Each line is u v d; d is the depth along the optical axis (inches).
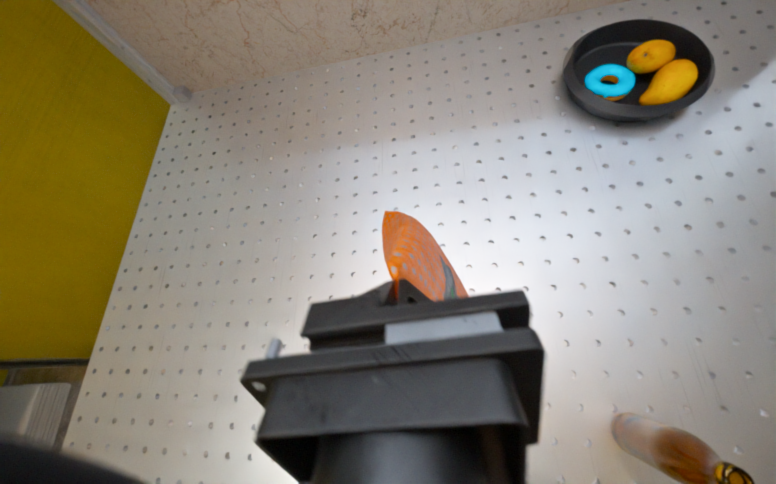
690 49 25.74
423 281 8.94
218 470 23.24
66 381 41.38
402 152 30.02
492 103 29.77
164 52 35.44
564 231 23.95
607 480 18.25
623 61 28.11
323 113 34.29
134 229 34.27
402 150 30.11
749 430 17.68
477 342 3.68
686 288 20.84
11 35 49.00
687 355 19.53
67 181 54.82
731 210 21.93
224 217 32.03
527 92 29.33
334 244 28.02
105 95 62.55
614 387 19.76
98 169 60.06
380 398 3.57
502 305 4.04
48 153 52.44
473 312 4.13
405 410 3.38
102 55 62.62
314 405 3.72
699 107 25.13
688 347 19.67
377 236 27.35
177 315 28.99
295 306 26.67
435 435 3.38
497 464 4.67
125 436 25.82
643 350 20.13
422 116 31.07
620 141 25.57
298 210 30.27
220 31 33.18
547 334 21.67
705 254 21.31
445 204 27.01
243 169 33.90
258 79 38.96
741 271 20.50
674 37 26.42
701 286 20.69
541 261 23.53
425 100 31.74
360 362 3.88
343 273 26.79
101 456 25.66
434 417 3.24
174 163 36.75
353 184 29.94
